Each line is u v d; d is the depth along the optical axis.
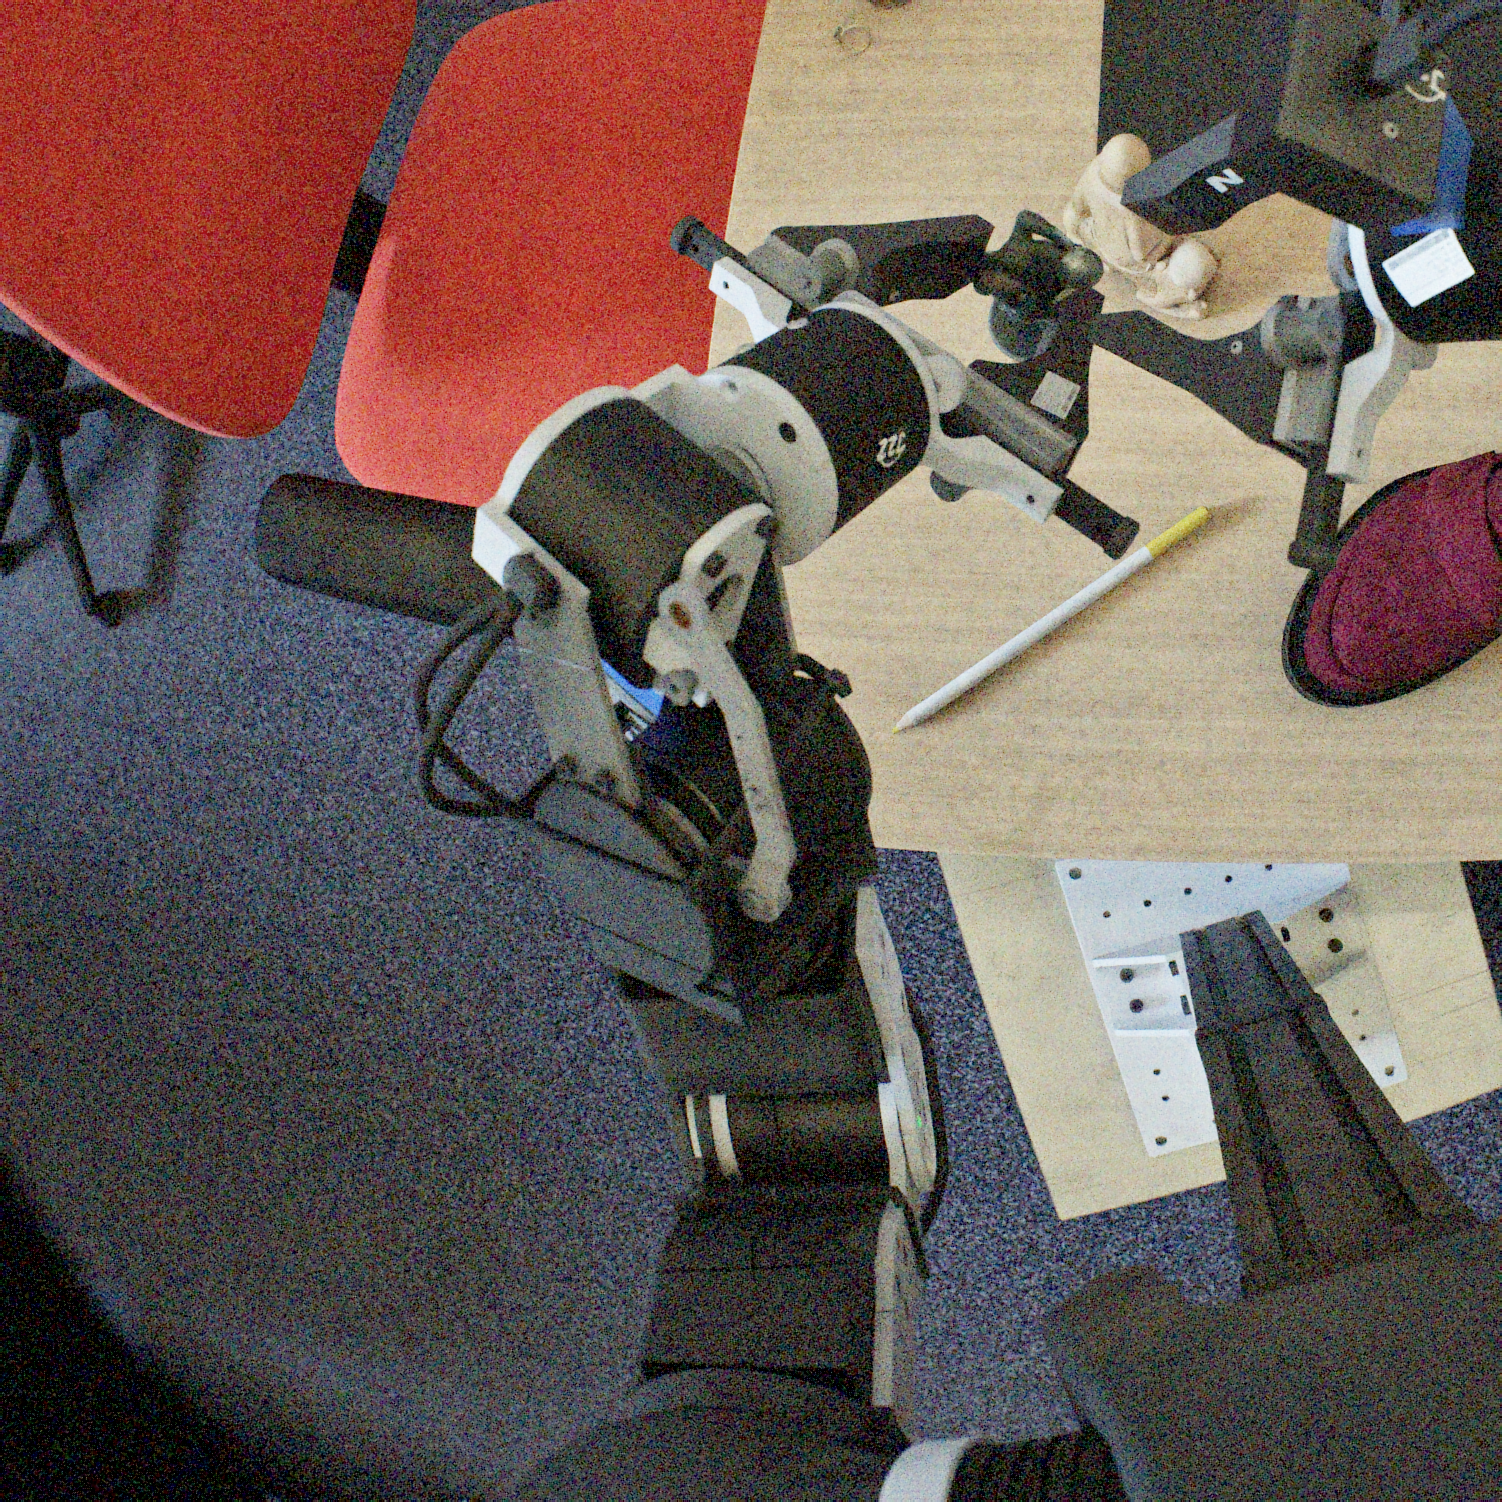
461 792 1.317
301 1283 1.154
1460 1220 0.261
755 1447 0.176
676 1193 1.222
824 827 0.323
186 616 1.353
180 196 0.628
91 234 0.551
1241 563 0.640
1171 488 0.647
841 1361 0.220
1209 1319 0.207
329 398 1.415
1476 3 0.221
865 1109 0.345
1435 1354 0.168
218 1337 1.109
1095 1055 0.829
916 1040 0.386
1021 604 0.636
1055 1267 1.213
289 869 1.289
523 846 1.306
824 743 0.322
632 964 0.293
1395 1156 0.323
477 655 0.241
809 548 0.316
